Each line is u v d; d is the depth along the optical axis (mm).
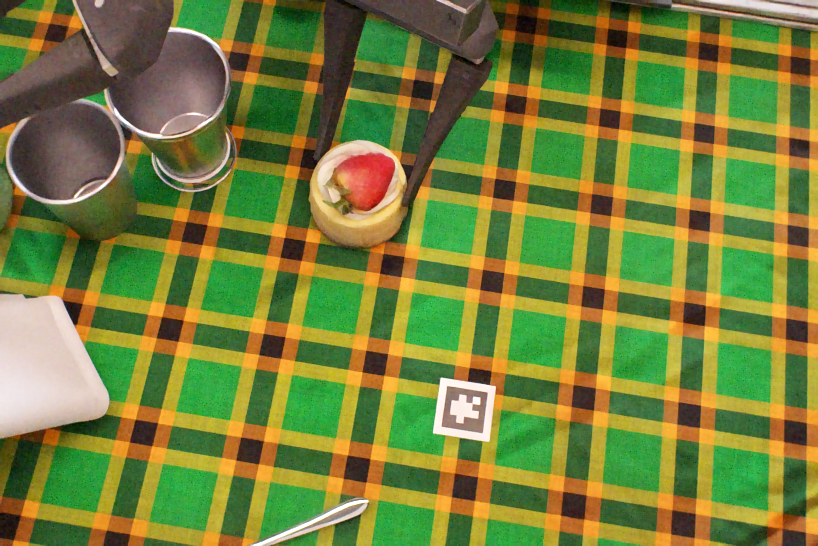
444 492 693
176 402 712
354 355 727
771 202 780
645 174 786
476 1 577
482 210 772
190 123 774
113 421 706
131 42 519
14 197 767
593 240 765
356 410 713
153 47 535
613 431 712
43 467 693
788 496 698
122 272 747
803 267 761
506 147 792
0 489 687
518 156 790
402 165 784
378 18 834
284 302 741
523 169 786
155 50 537
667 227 770
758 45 833
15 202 765
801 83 820
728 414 718
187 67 730
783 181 787
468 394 719
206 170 758
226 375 720
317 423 709
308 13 834
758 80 820
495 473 699
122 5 516
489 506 691
